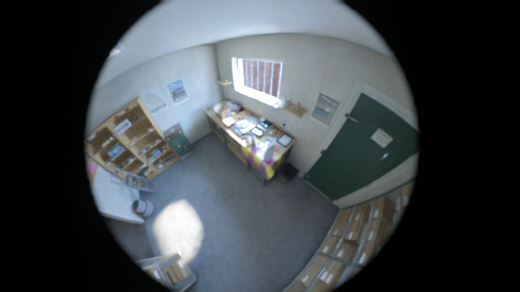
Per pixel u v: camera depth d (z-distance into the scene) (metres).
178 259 0.962
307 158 1.752
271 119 1.945
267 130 1.809
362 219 0.839
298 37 0.791
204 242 1.342
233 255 1.225
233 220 1.653
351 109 0.831
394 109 0.461
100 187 0.758
